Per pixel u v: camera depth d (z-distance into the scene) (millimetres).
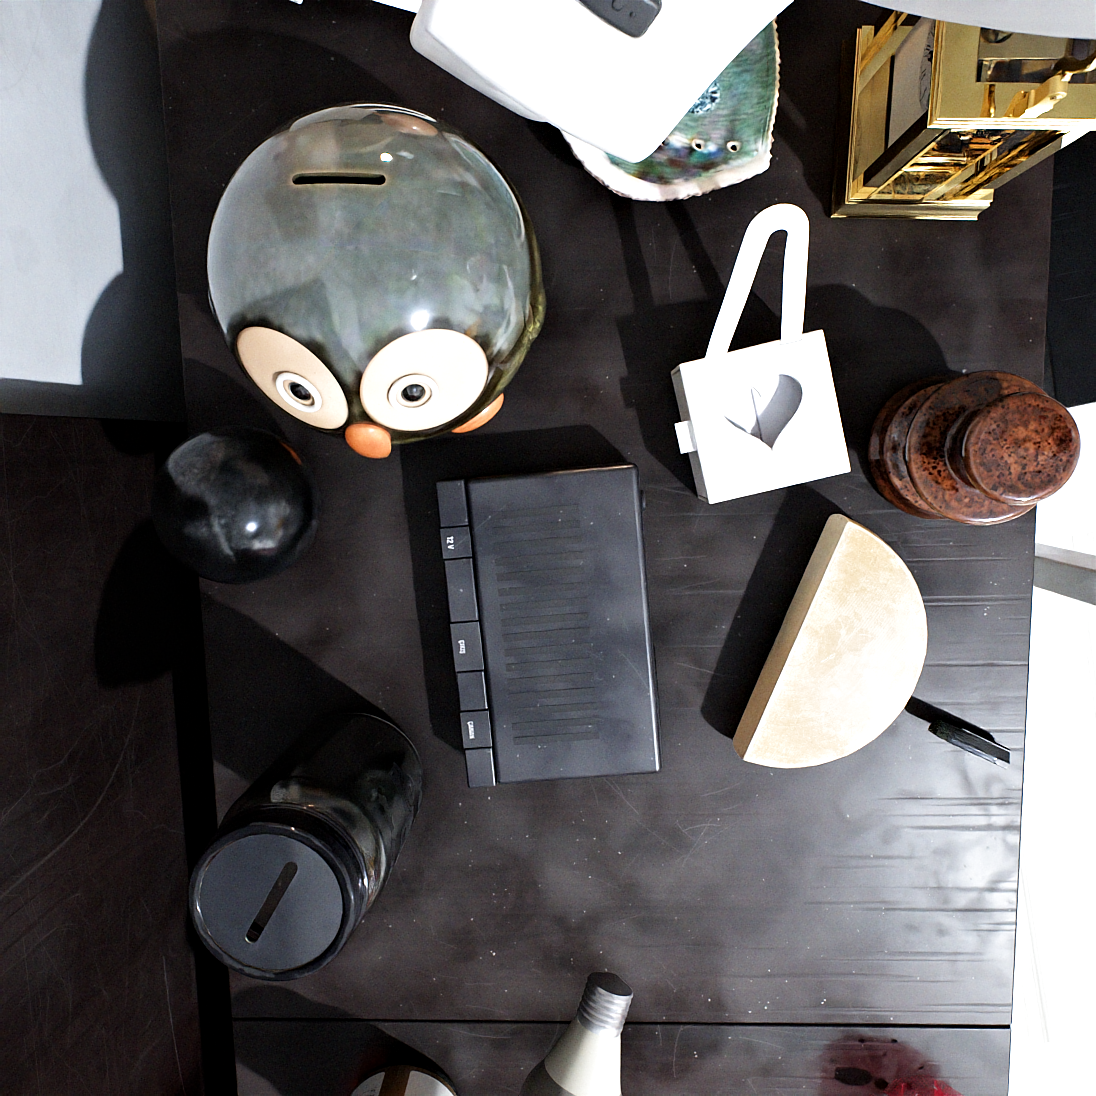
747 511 442
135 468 494
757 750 430
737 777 461
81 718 439
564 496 414
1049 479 348
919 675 449
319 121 323
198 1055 559
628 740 428
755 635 450
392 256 310
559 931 476
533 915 476
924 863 462
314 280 311
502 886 475
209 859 337
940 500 383
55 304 466
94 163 505
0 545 381
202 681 572
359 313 315
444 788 469
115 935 466
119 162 533
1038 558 689
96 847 450
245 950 342
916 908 465
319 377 333
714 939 473
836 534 418
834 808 460
